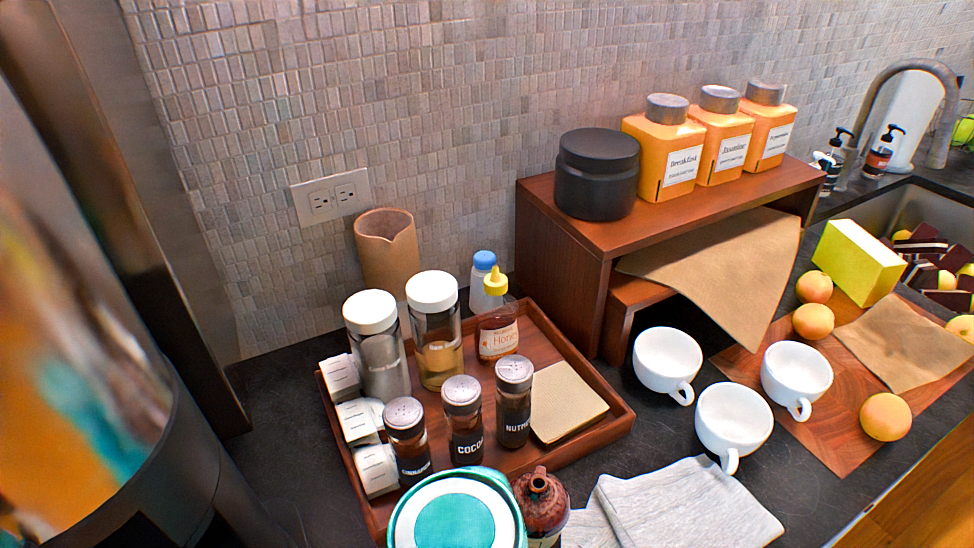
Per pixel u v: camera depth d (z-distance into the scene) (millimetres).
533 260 869
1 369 202
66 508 245
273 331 809
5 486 218
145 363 296
